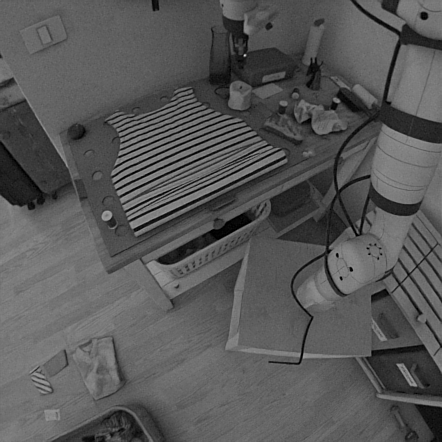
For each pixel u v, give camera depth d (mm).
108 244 602
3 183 1250
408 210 326
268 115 806
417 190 299
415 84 254
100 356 1181
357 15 755
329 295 545
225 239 1043
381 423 1039
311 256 766
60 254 1428
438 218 883
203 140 748
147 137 752
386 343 938
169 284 1203
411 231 856
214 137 754
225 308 1325
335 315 687
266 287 723
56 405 1056
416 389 841
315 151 754
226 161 706
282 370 1187
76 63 648
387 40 718
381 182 326
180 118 791
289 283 729
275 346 651
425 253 816
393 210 337
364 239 438
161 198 640
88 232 1497
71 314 1277
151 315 1298
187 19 713
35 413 1023
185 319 1295
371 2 676
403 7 180
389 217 372
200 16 724
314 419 1072
